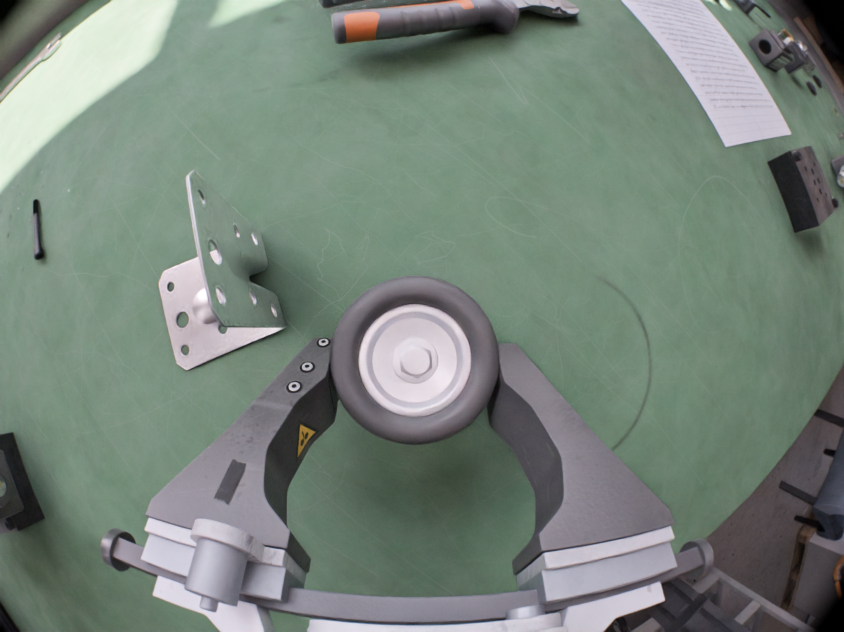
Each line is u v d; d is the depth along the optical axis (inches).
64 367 5.91
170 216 6.27
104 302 6.08
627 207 6.83
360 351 4.75
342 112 6.59
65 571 5.43
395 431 4.53
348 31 5.67
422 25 5.96
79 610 5.33
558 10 6.82
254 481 3.16
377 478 6.24
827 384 7.21
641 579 2.41
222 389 6.16
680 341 6.74
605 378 6.58
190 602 2.22
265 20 6.65
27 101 6.08
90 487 5.78
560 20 7.13
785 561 42.04
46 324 5.92
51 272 5.99
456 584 6.18
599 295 6.67
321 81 6.61
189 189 3.52
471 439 6.37
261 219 6.38
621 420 6.56
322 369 4.55
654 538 2.62
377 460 6.26
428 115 6.68
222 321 3.62
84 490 5.75
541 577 2.57
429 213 6.56
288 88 6.56
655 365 6.67
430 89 6.72
